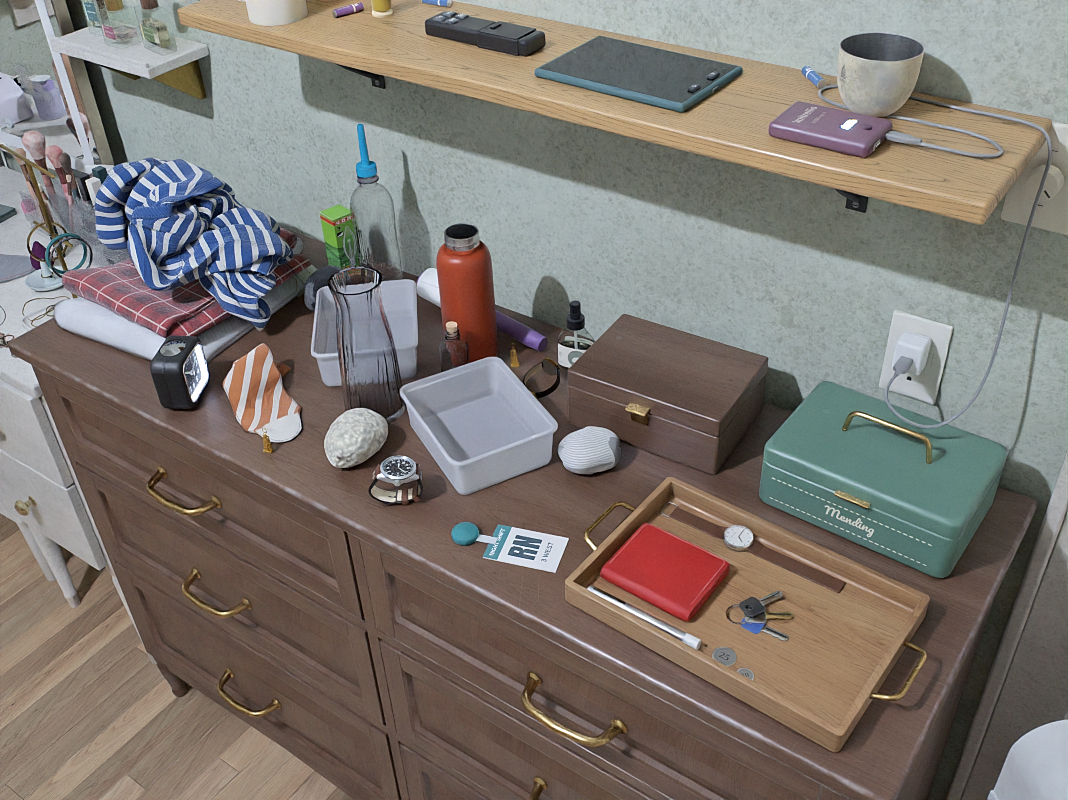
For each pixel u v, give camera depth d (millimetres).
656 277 1461
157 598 1854
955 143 1018
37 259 1774
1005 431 1271
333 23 1356
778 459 1217
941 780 1657
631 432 1350
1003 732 1504
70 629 2278
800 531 1233
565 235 1518
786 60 1187
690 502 1262
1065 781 964
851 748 1008
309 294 1612
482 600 1187
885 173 975
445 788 1576
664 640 1082
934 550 1146
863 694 1019
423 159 1605
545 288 1598
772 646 1098
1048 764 982
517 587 1182
